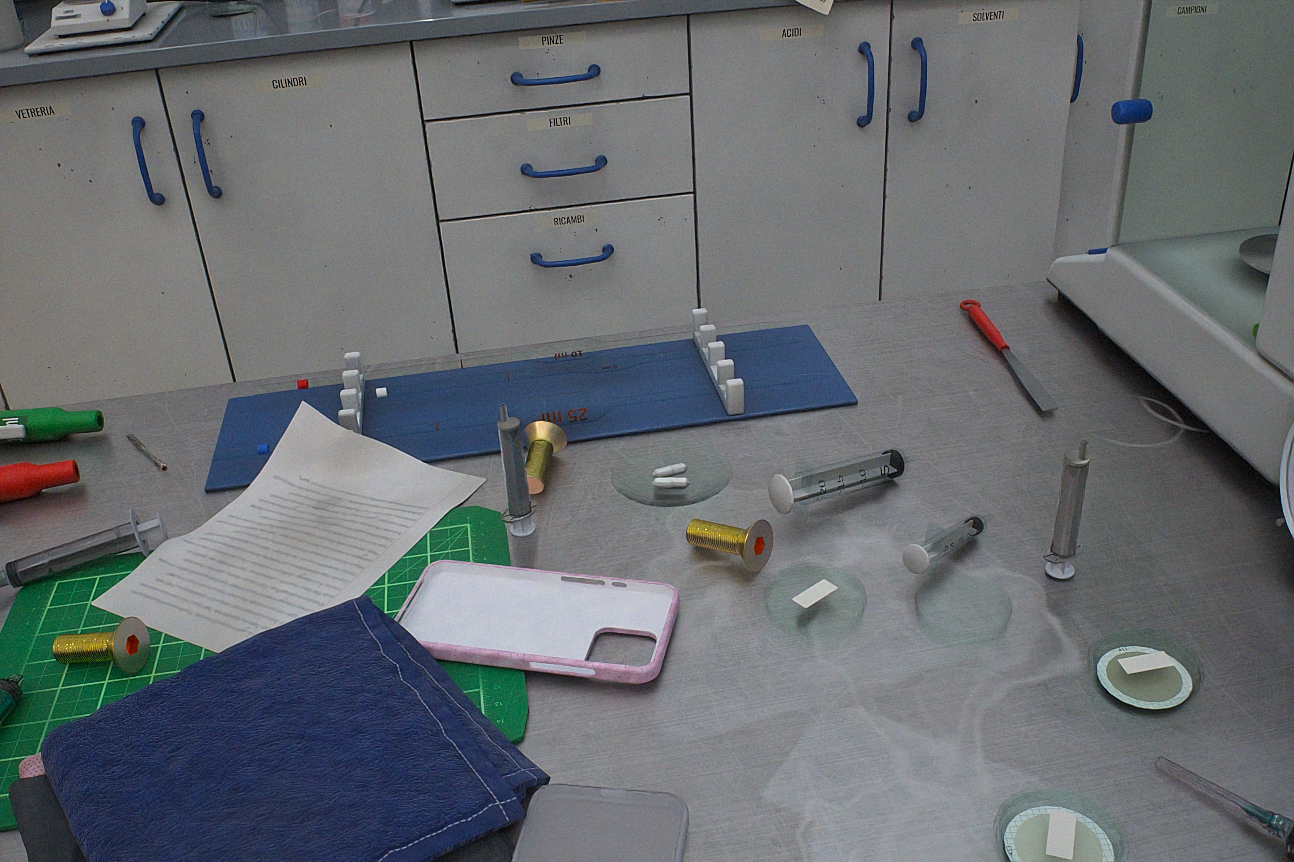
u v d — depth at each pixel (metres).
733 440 0.829
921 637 0.645
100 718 0.578
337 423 0.871
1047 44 2.076
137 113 1.871
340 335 2.122
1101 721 0.584
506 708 0.611
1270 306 0.702
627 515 0.759
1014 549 0.707
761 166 2.100
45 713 0.623
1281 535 0.703
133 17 1.887
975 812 0.541
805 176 2.124
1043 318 0.965
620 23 1.935
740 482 0.784
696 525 0.717
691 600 0.683
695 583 0.696
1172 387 0.821
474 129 1.980
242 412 0.893
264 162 1.946
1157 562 0.688
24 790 0.554
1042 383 0.875
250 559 0.732
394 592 0.698
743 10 1.958
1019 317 0.969
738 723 0.598
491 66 1.934
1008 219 2.237
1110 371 0.885
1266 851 0.511
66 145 1.876
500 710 0.610
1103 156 2.360
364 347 2.142
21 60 1.809
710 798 0.557
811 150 2.101
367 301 2.099
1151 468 0.772
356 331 2.124
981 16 2.031
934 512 0.743
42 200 1.911
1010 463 0.786
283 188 1.973
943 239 2.235
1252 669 0.608
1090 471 0.773
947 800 0.546
